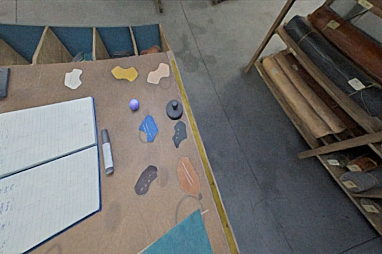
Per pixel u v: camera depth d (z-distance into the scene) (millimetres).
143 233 392
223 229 416
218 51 2015
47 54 767
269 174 1382
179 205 424
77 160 440
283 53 1854
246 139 1502
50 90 529
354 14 1447
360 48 1270
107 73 587
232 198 1255
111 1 2119
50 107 491
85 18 1918
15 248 368
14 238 373
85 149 459
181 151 490
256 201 1273
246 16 2385
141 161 462
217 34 2156
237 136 1505
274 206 1278
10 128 456
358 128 1516
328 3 1533
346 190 1248
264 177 1365
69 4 1965
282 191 1337
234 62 1959
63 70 567
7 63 839
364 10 1404
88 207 399
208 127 1508
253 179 1344
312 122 1377
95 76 574
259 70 1711
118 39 989
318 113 1437
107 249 377
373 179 1213
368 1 991
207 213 425
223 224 420
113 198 416
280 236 1202
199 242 397
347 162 1269
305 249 1197
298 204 1313
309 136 1409
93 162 441
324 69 1228
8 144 440
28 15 1797
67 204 399
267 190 1322
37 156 432
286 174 1404
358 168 1220
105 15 1995
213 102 1652
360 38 1280
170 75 625
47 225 382
